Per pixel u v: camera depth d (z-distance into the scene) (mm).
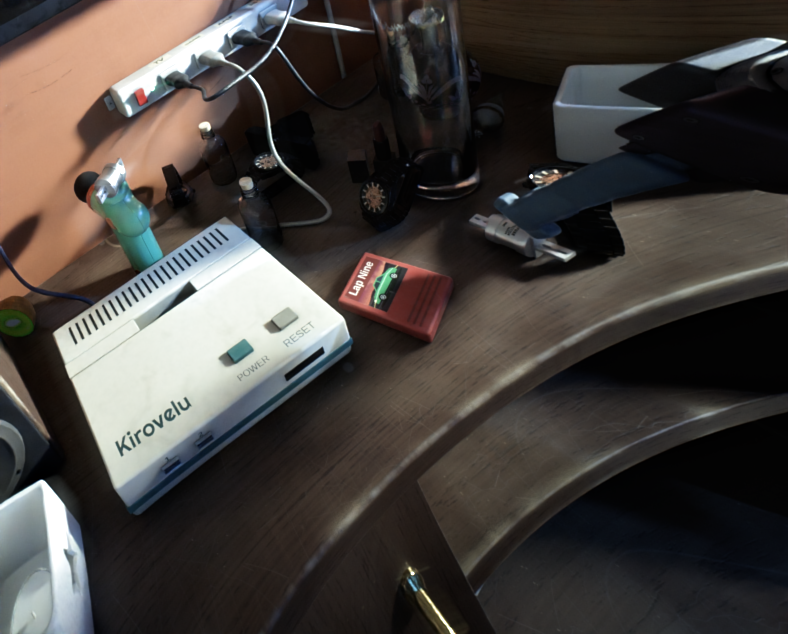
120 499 470
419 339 480
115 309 585
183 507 446
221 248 596
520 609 674
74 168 757
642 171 390
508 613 673
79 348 561
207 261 588
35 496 437
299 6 789
